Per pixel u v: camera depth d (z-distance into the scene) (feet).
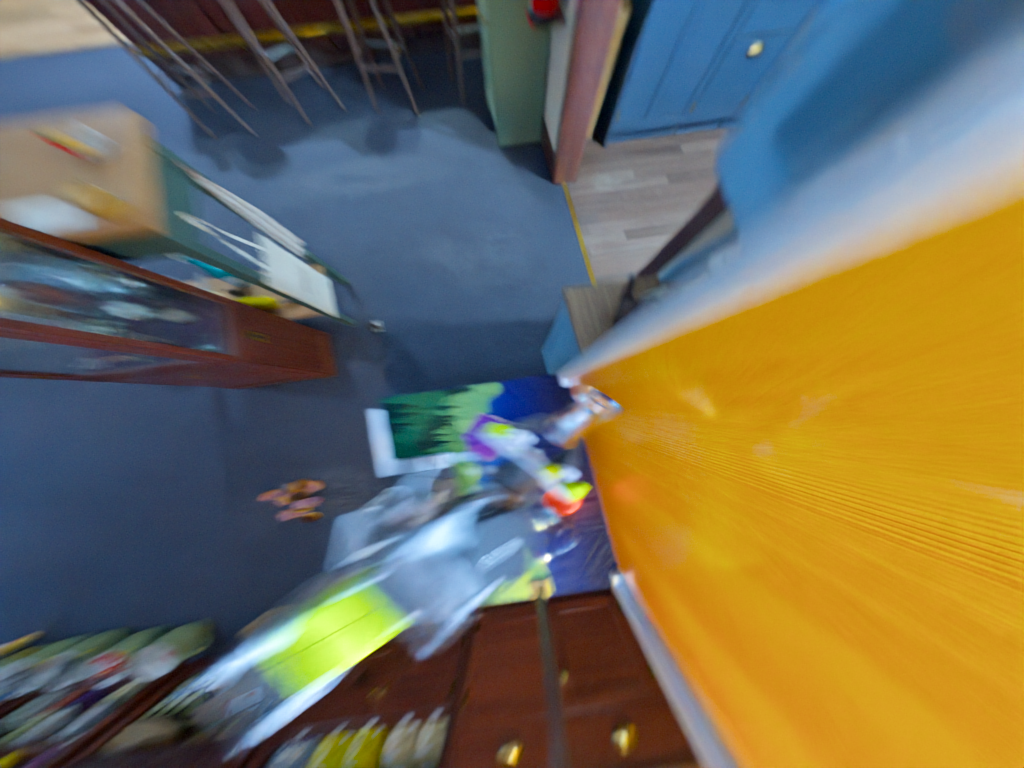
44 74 5.666
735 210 0.989
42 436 4.843
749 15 3.691
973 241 0.243
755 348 0.479
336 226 5.261
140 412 4.883
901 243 0.284
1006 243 0.228
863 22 0.596
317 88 5.600
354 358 4.951
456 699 3.261
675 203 5.283
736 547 0.655
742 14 3.670
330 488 4.723
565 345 2.784
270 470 4.761
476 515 0.569
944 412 0.283
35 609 4.530
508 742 2.567
